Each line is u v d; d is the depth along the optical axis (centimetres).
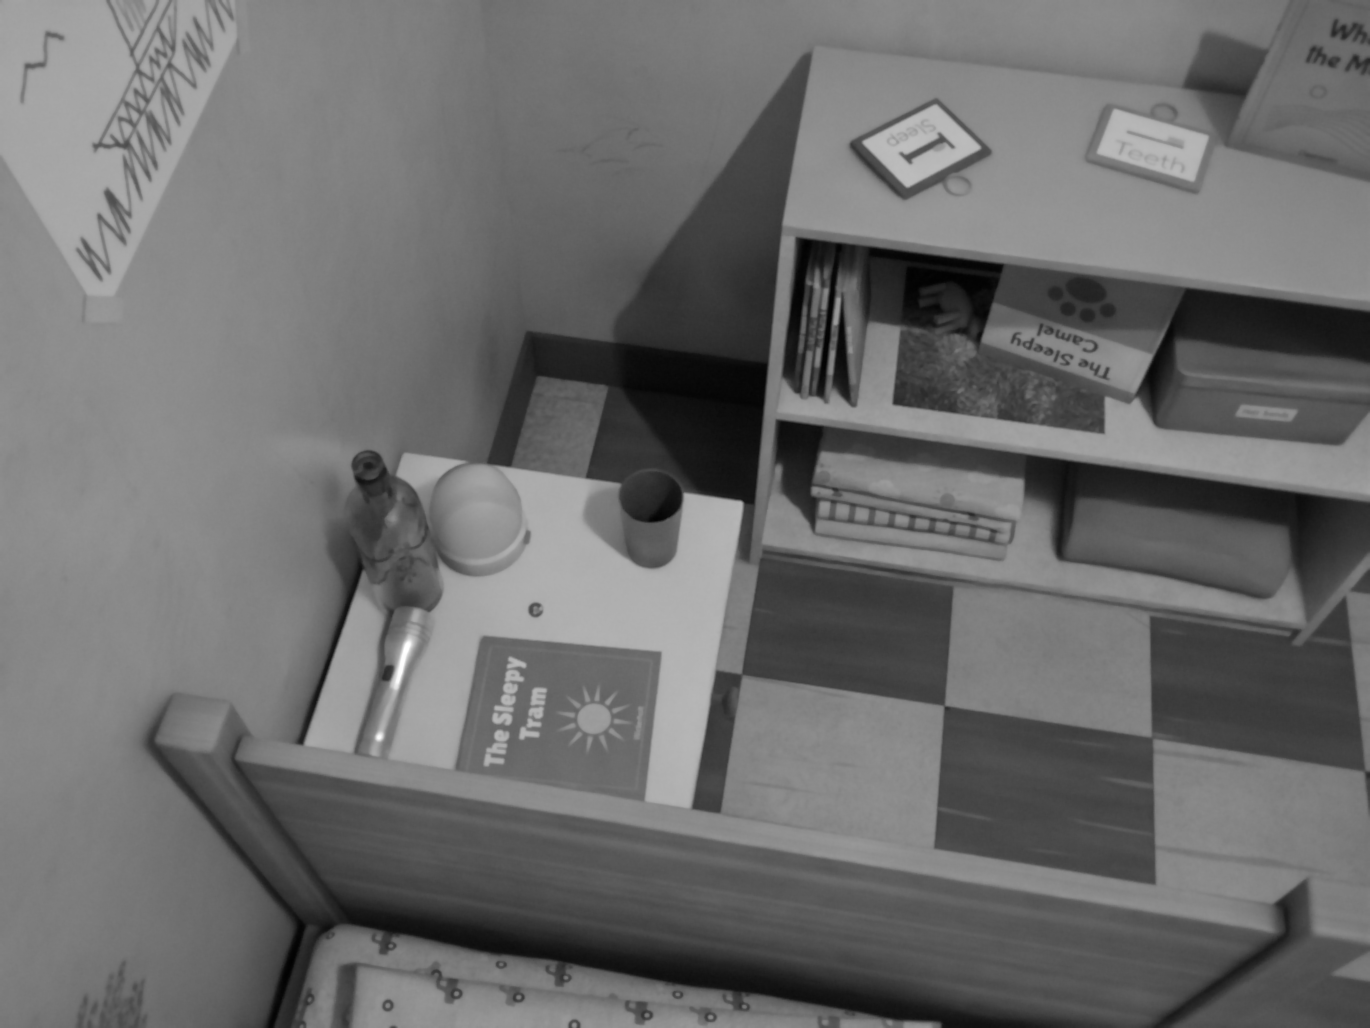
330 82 123.7
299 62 116.3
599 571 148.1
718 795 188.9
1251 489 199.3
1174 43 156.0
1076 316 167.7
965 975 123.2
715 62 169.1
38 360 83.9
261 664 127.7
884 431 174.8
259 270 114.4
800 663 200.0
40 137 80.5
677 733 138.0
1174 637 203.0
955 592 206.7
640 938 131.2
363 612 145.1
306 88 118.6
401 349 156.2
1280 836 186.5
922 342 181.3
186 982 121.0
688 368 219.8
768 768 191.1
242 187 108.8
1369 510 181.3
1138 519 196.2
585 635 143.9
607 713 137.9
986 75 159.6
